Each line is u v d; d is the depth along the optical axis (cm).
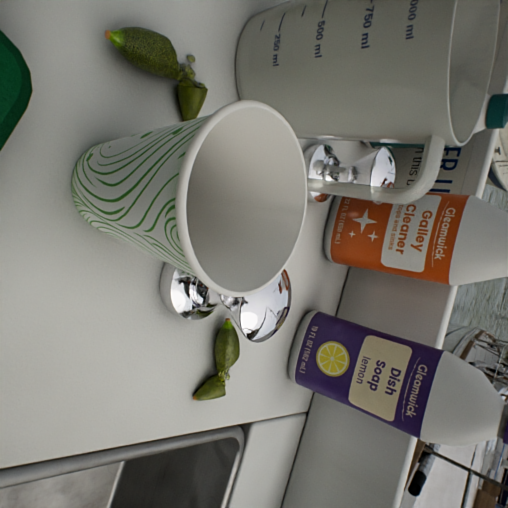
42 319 20.3
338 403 46.2
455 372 32.3
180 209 12.4
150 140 15.3
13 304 19.0
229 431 36.0
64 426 22.5
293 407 45.2
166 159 13.5
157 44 20.1
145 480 44.5
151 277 25.3
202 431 33.4
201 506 39.1
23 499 38.1
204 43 24.9
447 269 34.4
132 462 46.5
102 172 17.2
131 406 26.1
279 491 46.7
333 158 36.1
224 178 20.4
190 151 12.3
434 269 35.1
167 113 23.8
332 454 45.3
